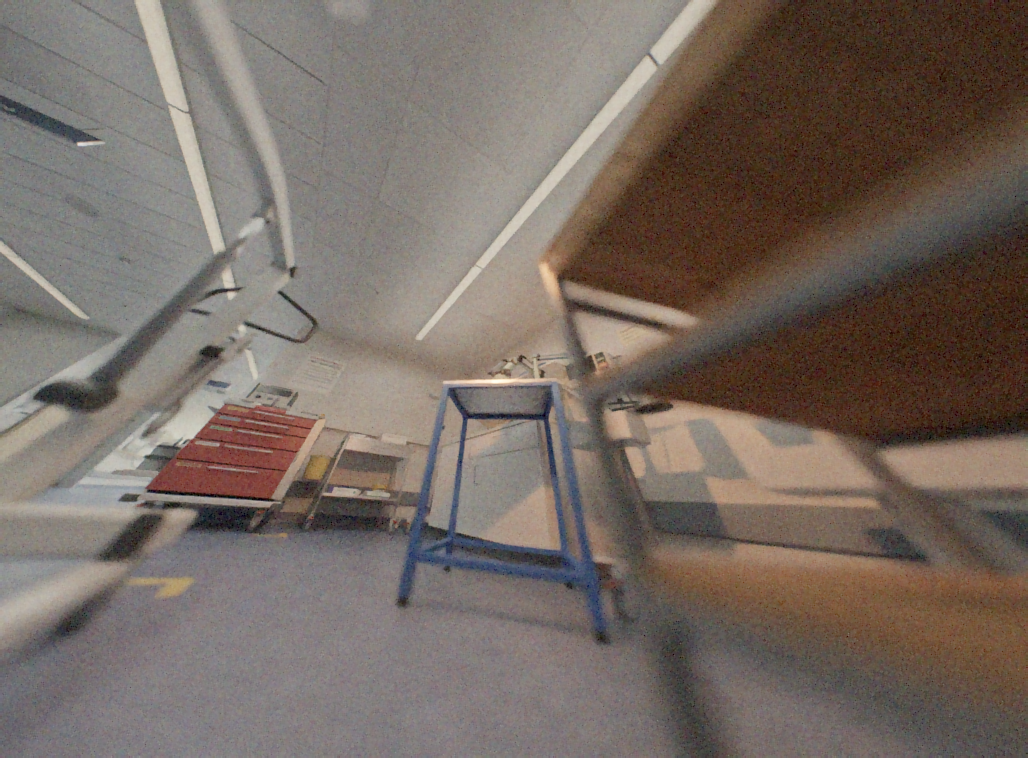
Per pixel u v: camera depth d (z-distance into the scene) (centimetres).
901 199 12.1
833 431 36.1
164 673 33.7
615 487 22.5
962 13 21.8
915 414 29.5
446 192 168.3
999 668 7.9
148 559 81.3
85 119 148.1
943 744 8.1
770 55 24.4
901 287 15.0
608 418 28.0
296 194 176.6
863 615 10.2
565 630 56.0
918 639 9.1
